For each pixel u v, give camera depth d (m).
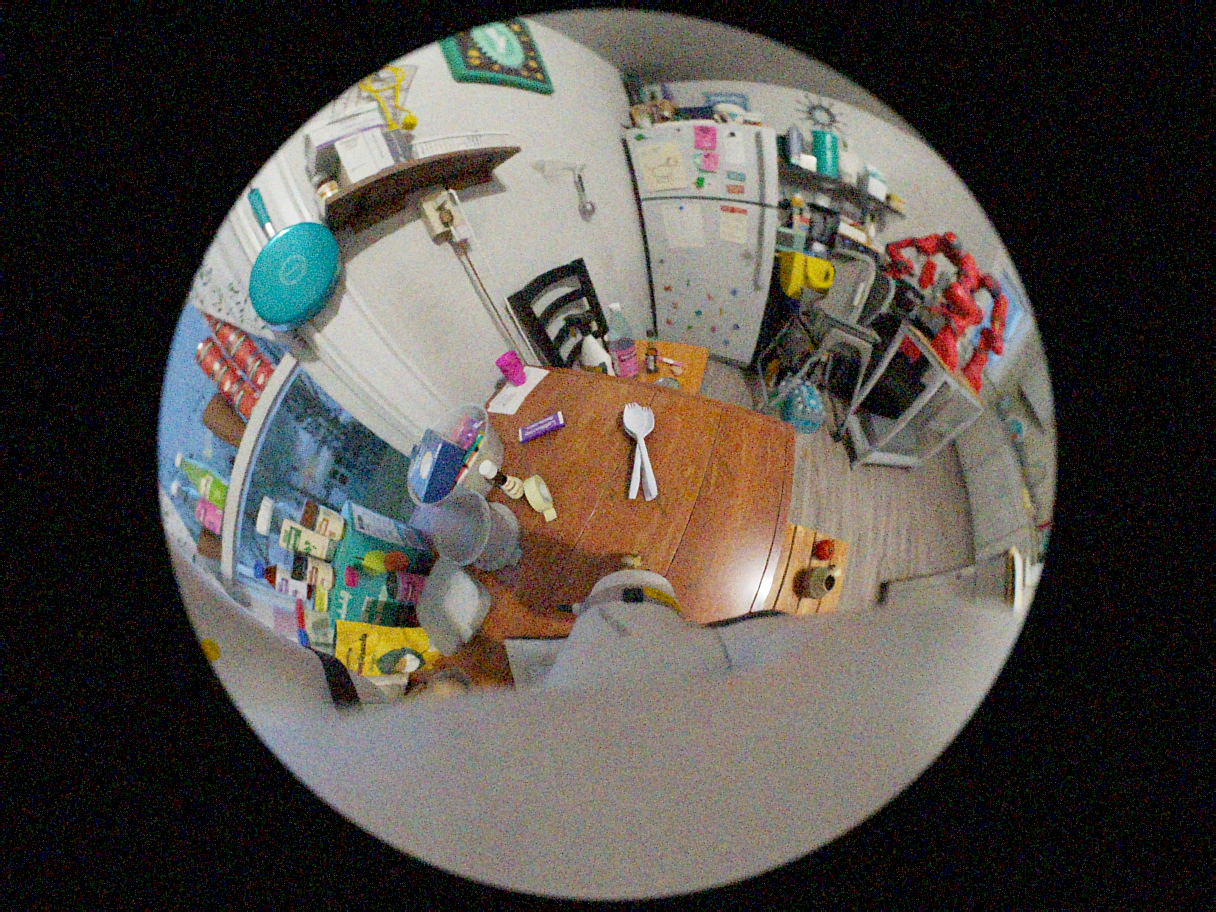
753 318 1.011
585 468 0.356
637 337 1.345
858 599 0.481
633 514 0.303
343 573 0.139
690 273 0.975
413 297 0.270
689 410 0.372
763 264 0.663
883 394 0.725
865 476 0.789
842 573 0.345
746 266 0.755
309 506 0.107
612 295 0.926
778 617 0.054
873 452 0.648
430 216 0.164
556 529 0.314
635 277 1.038
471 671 0.200
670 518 0.289
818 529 0.785
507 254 0.408
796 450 1.035
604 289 0.854
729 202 0.471
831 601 0.319
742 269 0.785
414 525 0.373
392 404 0.319
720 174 0.342
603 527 0.302
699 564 0.248
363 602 0.163
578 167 0.314
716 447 0.325
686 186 0.479
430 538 0.347
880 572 0.475
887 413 0.772
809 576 0.355
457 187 0.156
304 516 0.094
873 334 0.390
